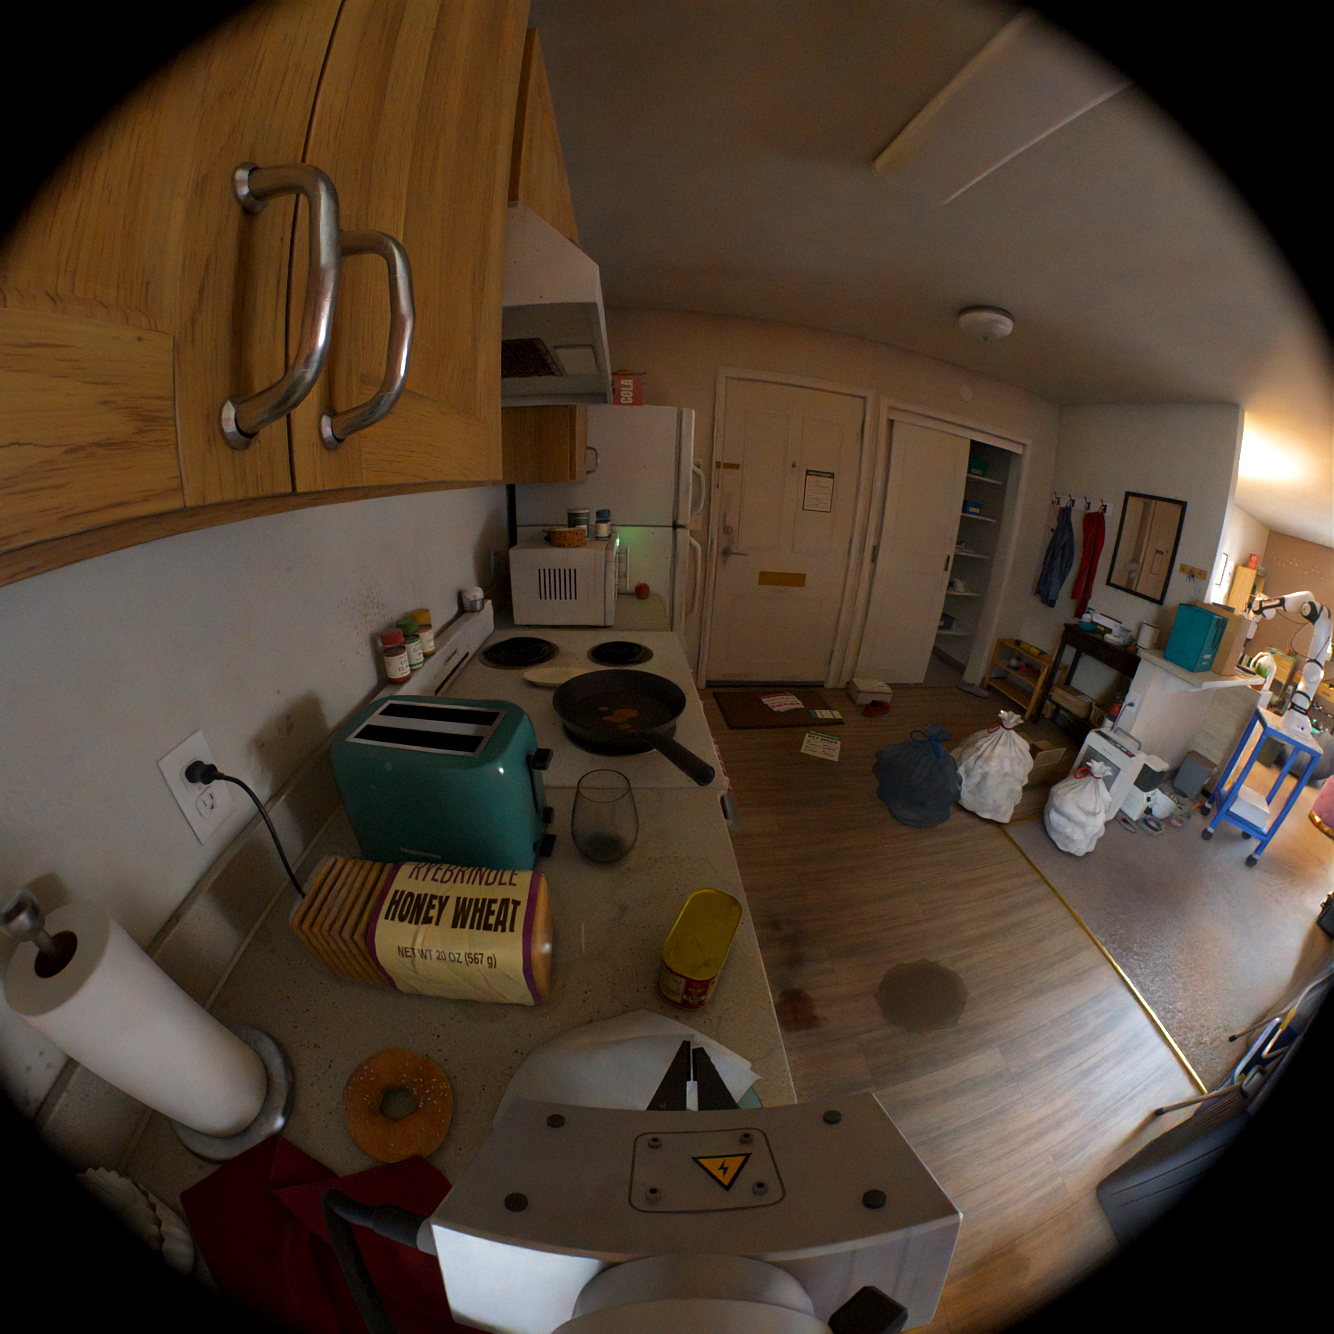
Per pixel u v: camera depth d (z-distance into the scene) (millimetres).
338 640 636
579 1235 51
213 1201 102
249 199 71
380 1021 311
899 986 1058
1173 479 1432
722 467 2474
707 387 2277
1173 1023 574
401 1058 260
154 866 262
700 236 1273
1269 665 1146
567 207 682
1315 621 690
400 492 277
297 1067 243
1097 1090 533
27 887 125
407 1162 187
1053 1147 455
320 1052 265
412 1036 305
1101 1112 470
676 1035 200
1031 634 2829
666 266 1552
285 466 139
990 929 1181
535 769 482
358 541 679
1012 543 2641
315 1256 98
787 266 1435
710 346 2175
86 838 193
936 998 990
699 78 497
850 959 1181
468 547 1265
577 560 1303
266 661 466
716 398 2290
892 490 2552
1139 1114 400
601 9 306
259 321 103
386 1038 297
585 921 457
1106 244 583
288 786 482
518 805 465
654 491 1658
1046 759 1824
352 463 187
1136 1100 440
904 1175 57
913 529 2658
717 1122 96
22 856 128
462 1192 60
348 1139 200
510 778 448
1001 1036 812
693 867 537
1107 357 1250
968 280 1157
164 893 266
